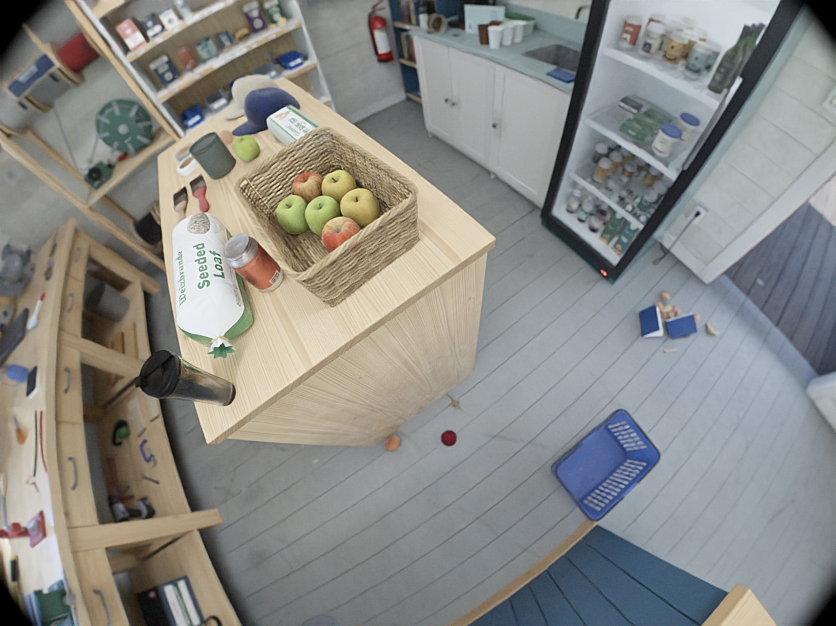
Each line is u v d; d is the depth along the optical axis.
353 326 0.508
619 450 1.256
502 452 1.347
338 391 0.657
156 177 1.882
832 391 0.980
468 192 2.045
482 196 2.014
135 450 1.333
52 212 1.450
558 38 1.325
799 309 1.344
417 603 1.096
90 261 1.813
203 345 0.488
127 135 1.362
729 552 0.937
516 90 1.344
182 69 1.467
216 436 0.456
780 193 0.898
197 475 1.453
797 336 1.282
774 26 0.356
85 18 0.751
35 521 0.541
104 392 1.527
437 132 2.221
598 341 1.498
